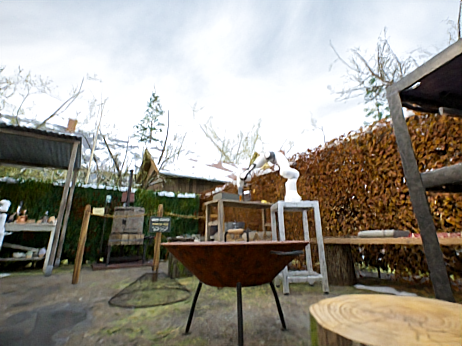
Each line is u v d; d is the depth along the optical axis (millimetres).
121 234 4265
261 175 4393
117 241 4237
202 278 1030
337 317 396
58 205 4704
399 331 334
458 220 1948
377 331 335
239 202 2580
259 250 889
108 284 2579
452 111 953
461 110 955
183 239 3287
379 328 346
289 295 1962
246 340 1110
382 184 2502
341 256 2362
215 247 872
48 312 1595
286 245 923
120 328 1285
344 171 3095
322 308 447
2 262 4127
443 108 933
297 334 1170
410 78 855
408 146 839
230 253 884
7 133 3408
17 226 3673
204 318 1426
